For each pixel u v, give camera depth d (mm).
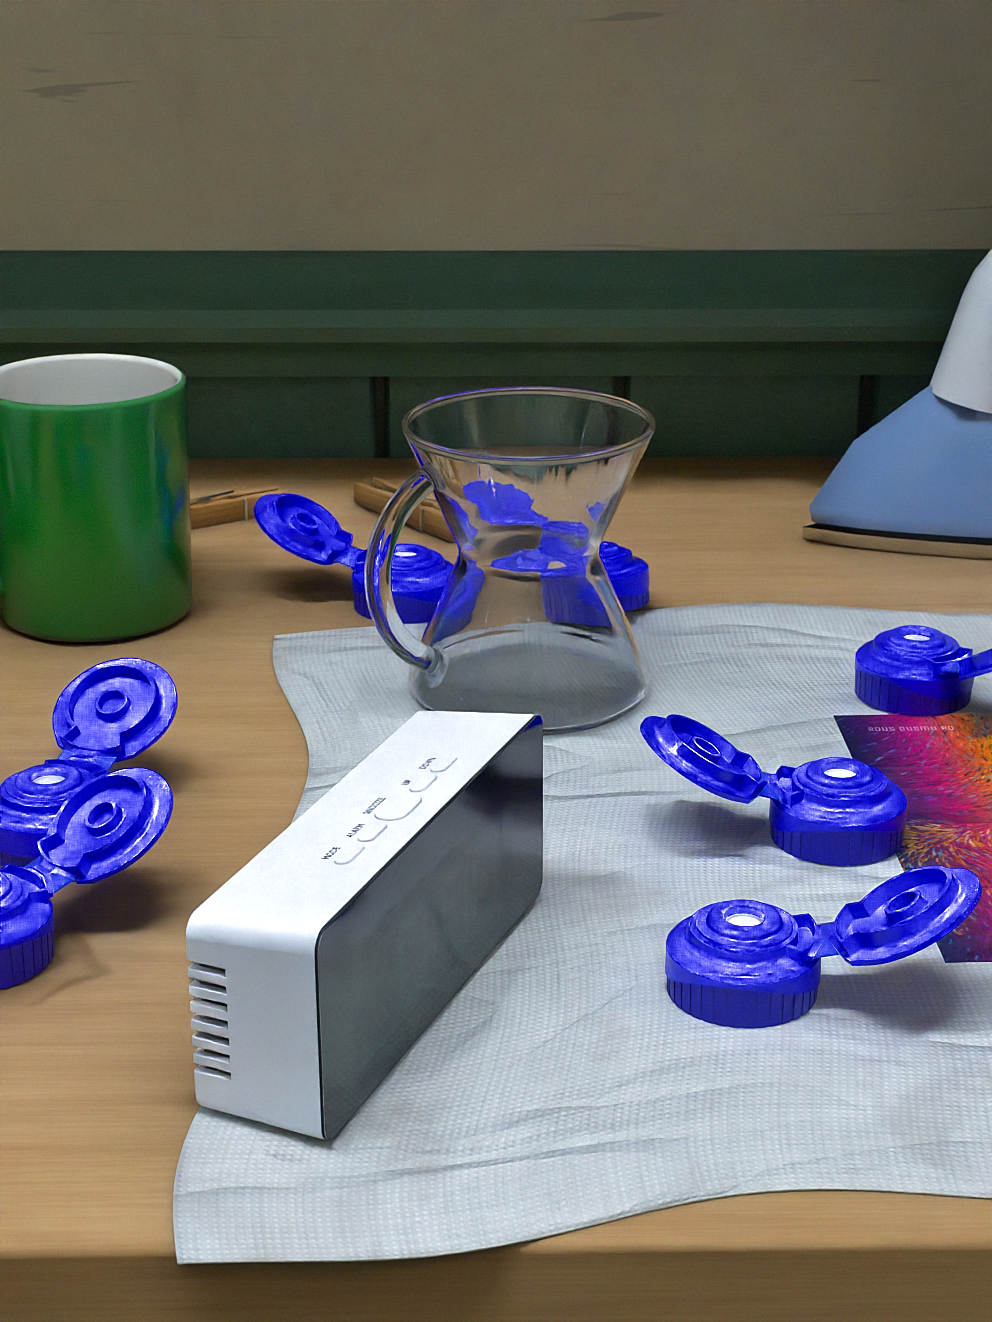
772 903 693
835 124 1068
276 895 572
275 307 1071
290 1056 565
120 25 1046
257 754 794
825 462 1114
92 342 1075
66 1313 543
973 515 979
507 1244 537
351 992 572
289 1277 541
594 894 698
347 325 1071
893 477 984
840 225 1086
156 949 667
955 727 815
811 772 724
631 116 1065
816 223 1085
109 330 1070
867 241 1089
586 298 1077
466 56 1054
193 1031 625
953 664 817
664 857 721
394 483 1081
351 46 1051
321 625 909
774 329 1076
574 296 1078
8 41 1048
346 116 1063
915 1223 546
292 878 580
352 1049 578
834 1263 542
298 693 843
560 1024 628
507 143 1069
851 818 711
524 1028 626
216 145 1067
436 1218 546
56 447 855
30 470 861
